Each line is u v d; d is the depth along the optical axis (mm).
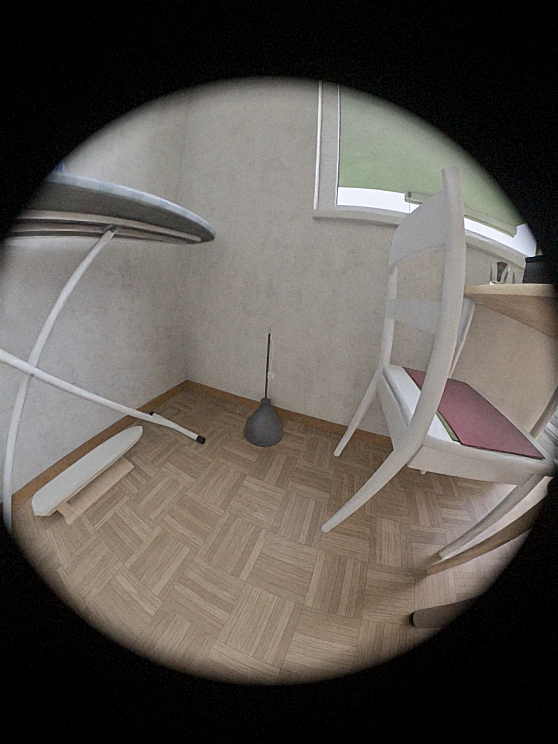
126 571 276
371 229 474
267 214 578
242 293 768
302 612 255
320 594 292
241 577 331
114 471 538
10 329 256
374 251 504
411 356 595
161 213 347
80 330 496
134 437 589
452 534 357
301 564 368
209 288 820
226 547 401
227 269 744
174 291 887
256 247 656
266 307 754
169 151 477
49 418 422
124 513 422
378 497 546
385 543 394
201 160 528
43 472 382
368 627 199
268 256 656
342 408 806
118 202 239
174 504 494
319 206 555
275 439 780
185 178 594
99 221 273
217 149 484
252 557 382
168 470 609
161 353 920
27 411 340
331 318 669
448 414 268
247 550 399
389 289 423
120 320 651
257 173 505
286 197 523
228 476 623
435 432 232
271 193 532
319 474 651
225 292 797
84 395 386
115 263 543
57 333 414
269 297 730
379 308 581
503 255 274
